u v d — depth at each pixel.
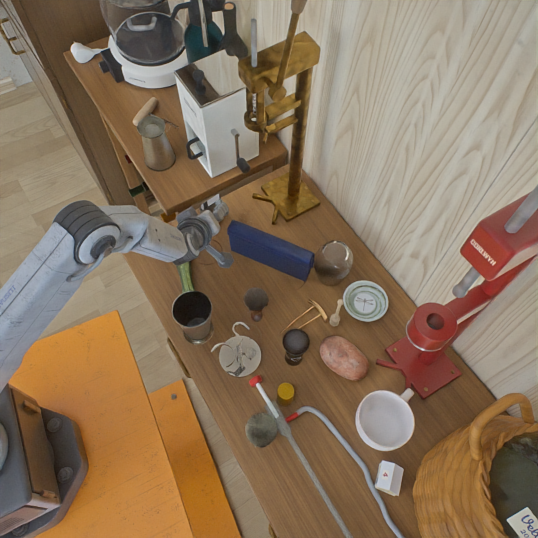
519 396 0.742
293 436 1.012
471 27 0.684
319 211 1.257
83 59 1.469
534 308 0.829
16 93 2.595
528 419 0.768
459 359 1.085
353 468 0.987
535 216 0.533
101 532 0.963
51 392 1.078
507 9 0.631
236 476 1.784
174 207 1.268
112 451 1.025
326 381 1.061
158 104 1.415
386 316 1.129
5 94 2.591
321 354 1.053
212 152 1.217
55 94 1.666
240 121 1.187
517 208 0.538
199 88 1.107
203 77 1.096
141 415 1.055
